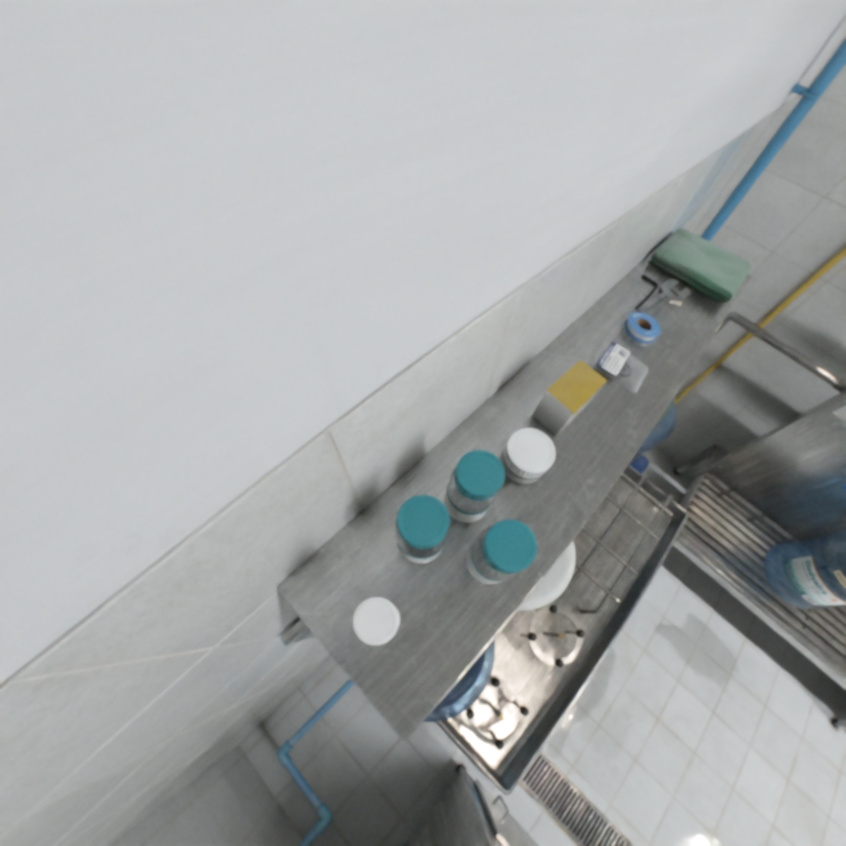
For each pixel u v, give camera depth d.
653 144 0.300
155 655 0.241
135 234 0.082
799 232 1.054
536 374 0.490
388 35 0.092
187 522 0.176
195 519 0.180
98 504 0.126
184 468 0.151
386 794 1.269
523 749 0.974
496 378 0.431
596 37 0.152
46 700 0.174
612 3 0.143
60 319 0.081
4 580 0.113
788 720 1.431
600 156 0.241
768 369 1.384
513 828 1.047
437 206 0.160
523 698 1.059
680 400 1.801
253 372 0.147
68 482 0.111
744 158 0.820
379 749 1.344
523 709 0.941
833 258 1.016
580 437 0.444
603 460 0.430
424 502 0.294
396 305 0.191
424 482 0.405
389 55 0.097
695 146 0.409
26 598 0.125
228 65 0.073
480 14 0.106
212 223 0.095
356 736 1.362
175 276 0.097
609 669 1.529
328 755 1.322
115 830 0.598
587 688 1.488
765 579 1.329
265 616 0.383
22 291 0.072
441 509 0.292
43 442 0.097
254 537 0.241
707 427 1.772
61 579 0.134
